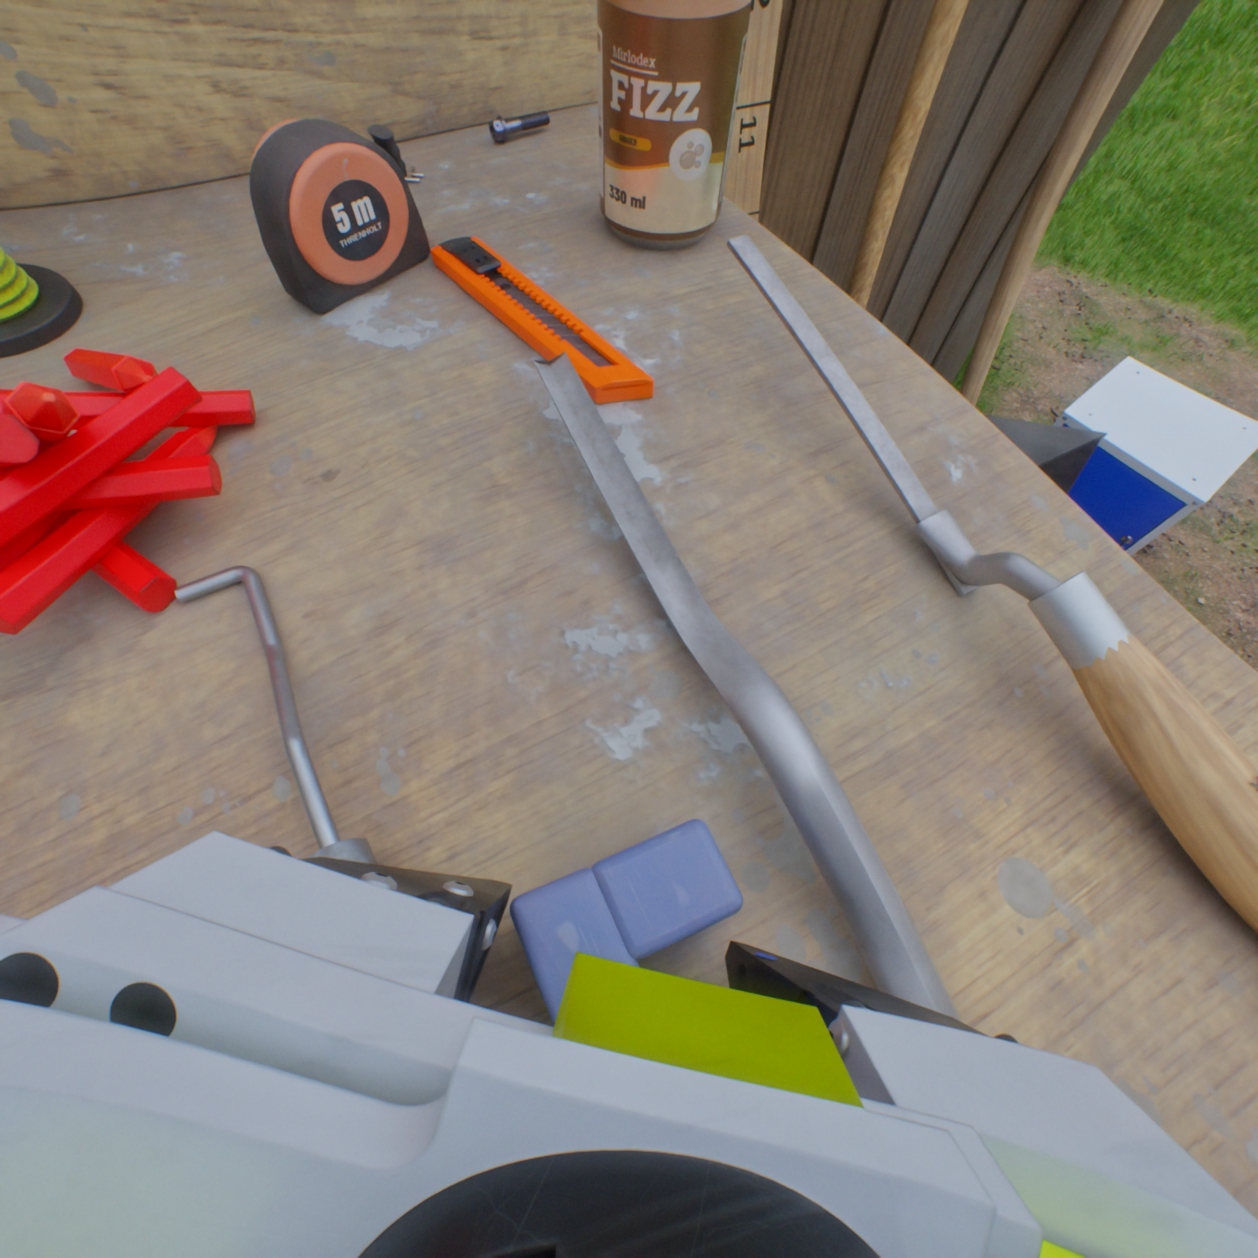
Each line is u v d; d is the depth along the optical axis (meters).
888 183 0.520
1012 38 0.602
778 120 0.552
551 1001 0.122
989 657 0.195
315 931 0.069
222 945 0.061
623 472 0.210
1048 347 1.674
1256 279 1.812
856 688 0.189
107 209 0.320
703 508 0.221
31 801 0.166
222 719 0.180
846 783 0.175
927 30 0.440
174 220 0.317
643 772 0.176
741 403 0.247
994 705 0.187
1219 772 0.145
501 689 0.187
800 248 0.710
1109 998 0.148
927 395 0.255
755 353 0.264
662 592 0.196
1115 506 1.125
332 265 0.257
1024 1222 0.054
